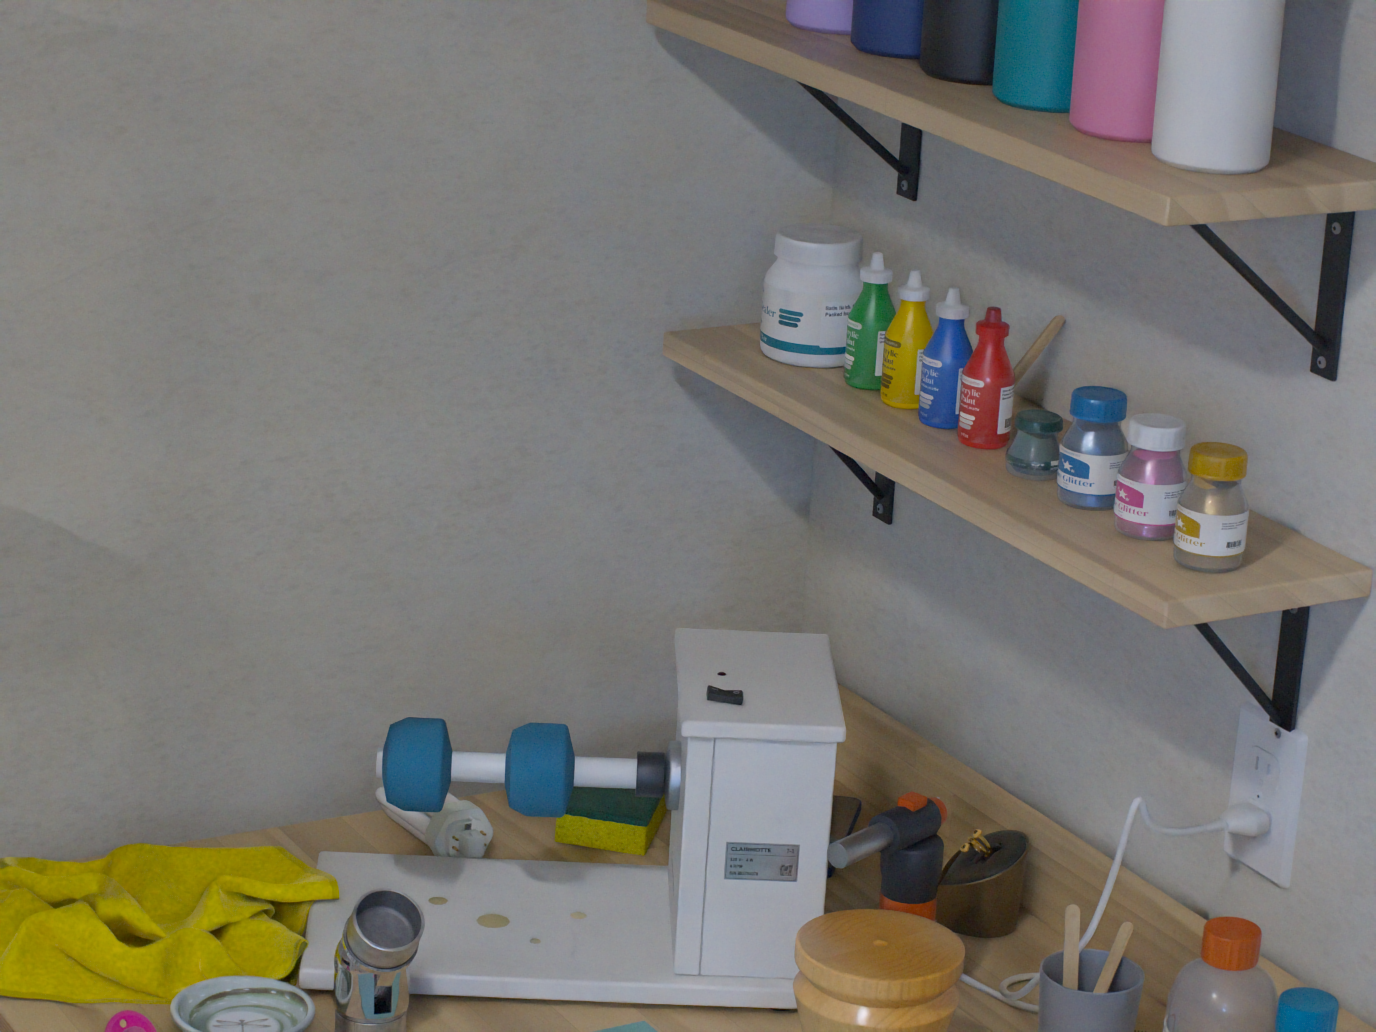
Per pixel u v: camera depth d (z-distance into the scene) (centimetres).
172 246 254.3
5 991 239.0
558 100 266.0
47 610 258.5
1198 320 241.3
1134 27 221.0
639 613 284.3
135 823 267.7
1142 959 249.0
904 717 280.2
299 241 259.2
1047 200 255.1
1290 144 226.1
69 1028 235.5
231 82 252.5
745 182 276.4
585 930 249.5
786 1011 243.9
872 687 283.9
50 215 248.9
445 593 274.8
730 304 279.3
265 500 264.5
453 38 260.1
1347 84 224.5
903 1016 224.8
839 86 240.4
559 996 242.1
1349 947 234.5
